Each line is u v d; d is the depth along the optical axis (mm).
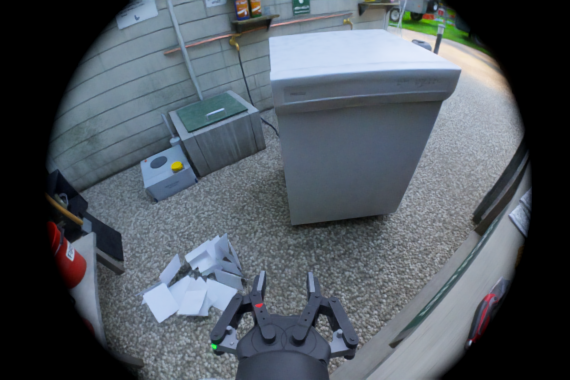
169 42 1458
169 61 1539
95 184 1738
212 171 1673
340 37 914
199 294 958
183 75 1661
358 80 613
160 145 1891
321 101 655
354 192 1035
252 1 1500
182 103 1790
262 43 1855
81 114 1372
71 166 1517
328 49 773
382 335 768
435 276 897
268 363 136
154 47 1421
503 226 397
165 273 1006
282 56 749
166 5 1290
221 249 1081
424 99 682
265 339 172
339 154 853
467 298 317
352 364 713
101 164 1670
